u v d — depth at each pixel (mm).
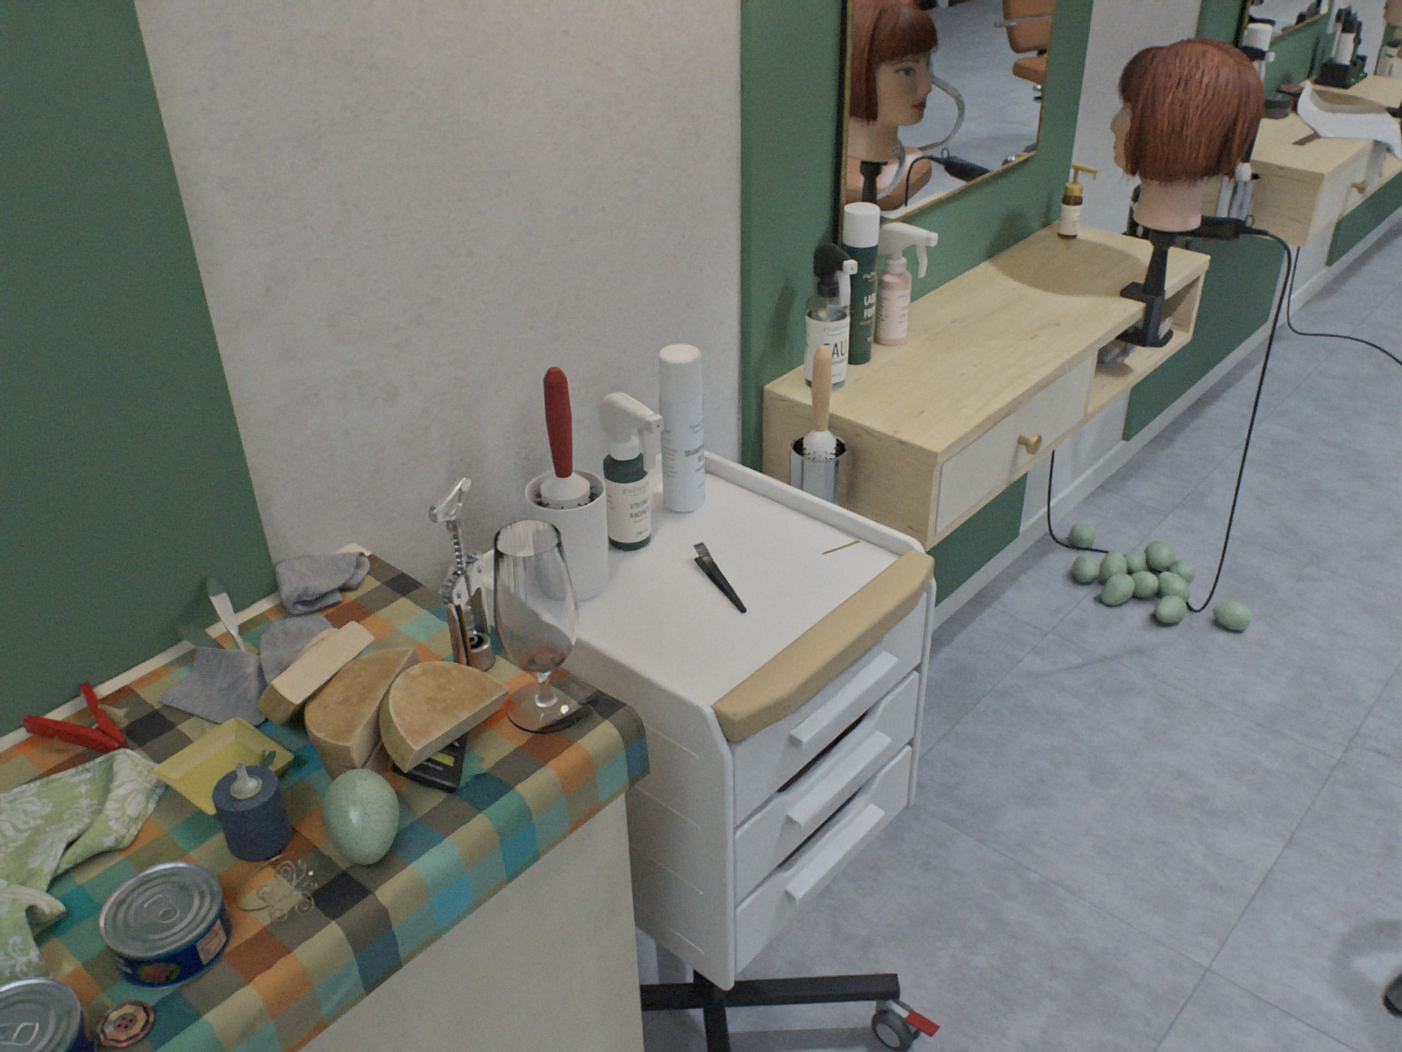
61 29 952
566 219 1453
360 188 1229
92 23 967
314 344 1253
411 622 1253
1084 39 2223
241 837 979
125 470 1123
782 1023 1887
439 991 1081
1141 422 3189
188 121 1074
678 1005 1797
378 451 1364
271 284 1192
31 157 968
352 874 984
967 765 2334
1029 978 1943
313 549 1343
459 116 1288
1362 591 2754
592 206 1478
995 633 2658
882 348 1939
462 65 1268
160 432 1136
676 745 1239
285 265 1196
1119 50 2391
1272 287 3662
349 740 1025
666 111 1515
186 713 1146
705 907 1341
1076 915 2042
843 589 1375
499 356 1450
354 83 1182
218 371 1159
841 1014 1898
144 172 1040
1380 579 2790
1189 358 3303
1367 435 3327
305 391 1264
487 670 1189
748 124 1617
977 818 2224
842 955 1987
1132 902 2061
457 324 1385
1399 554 2869
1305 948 1976
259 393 1224
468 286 1378
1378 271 4258
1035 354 1913
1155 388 3179
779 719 1217
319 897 966
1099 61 2343
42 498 1073
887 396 1807
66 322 1035
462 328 1392
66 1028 828
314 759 1093
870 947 1999
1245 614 2614
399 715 1033
